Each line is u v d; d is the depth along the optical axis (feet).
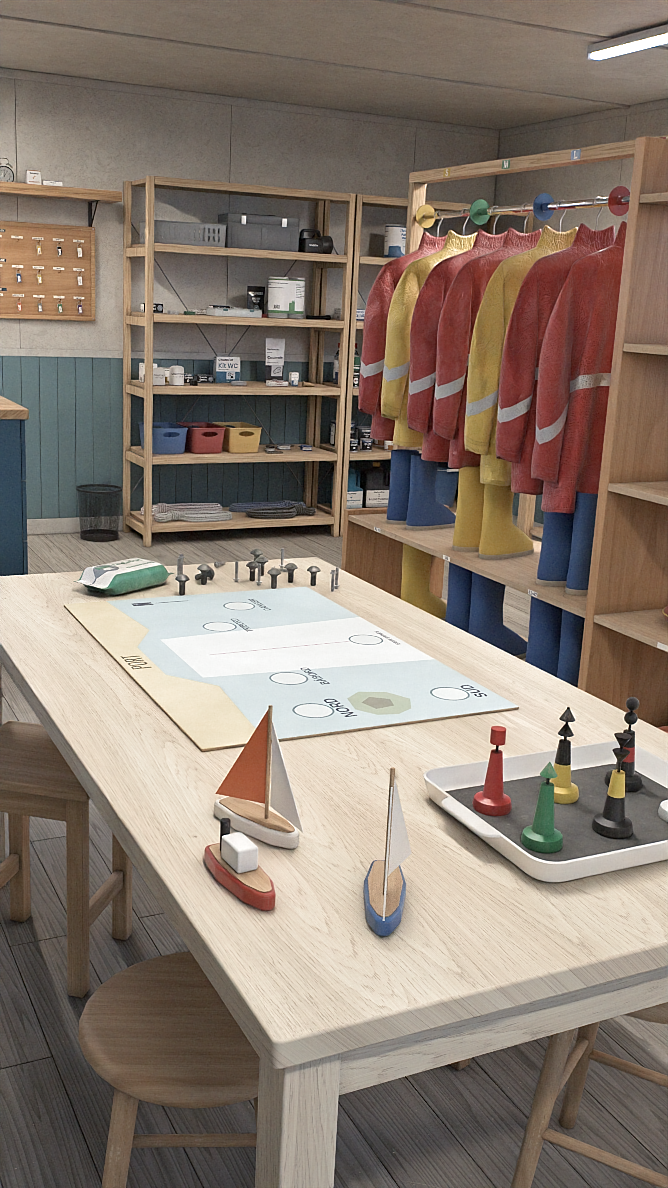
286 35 16.086
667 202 10.300
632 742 5.251
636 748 5.553
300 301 21.638
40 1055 7.076
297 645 7.227
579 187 21.721
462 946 3.972
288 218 21.084
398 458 15.331
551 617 12.595
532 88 19.170
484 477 13.175
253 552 9.233
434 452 14.143
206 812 4.900
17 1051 7.103
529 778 5.353
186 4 14.608
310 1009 3.583
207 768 5.352
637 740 5.949
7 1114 6.566
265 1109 3.705
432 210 15.272
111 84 20.332
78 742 5.587
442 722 6.075
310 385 22.064
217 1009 5.104
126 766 5.333
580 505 11.970
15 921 8.544
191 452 21.484
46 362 21.012
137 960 8.119
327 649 7.174
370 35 15.849
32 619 7.593
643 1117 6.781
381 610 8.205
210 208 21.636
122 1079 4.640
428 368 13.788
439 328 13.139
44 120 20.016
